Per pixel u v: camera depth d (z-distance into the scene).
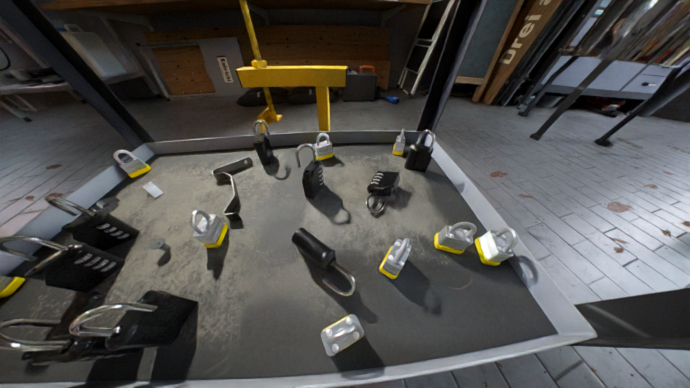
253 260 0.231
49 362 0.110
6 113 1.306
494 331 0.175
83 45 0.993
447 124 1.075
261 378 0.149
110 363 0.147
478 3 0.252
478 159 0.790
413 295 0.204
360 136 0.448
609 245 0.466
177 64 1.332
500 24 1.107
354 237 0.262
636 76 1.233
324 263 0.185
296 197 0.317
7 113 1.305
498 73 1.354
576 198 0.614
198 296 0.195
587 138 1.046
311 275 0.220
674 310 0.106
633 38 0.620
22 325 0.105
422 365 0.150
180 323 0.170
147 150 0.405
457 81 1.357
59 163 0.729
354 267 0.229
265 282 0.212
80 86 0.280
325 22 1.296
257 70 0.475
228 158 0.406
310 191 0.297
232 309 0.188
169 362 0.151
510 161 0.790
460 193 0.334
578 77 1.228
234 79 1.366
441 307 0.194
